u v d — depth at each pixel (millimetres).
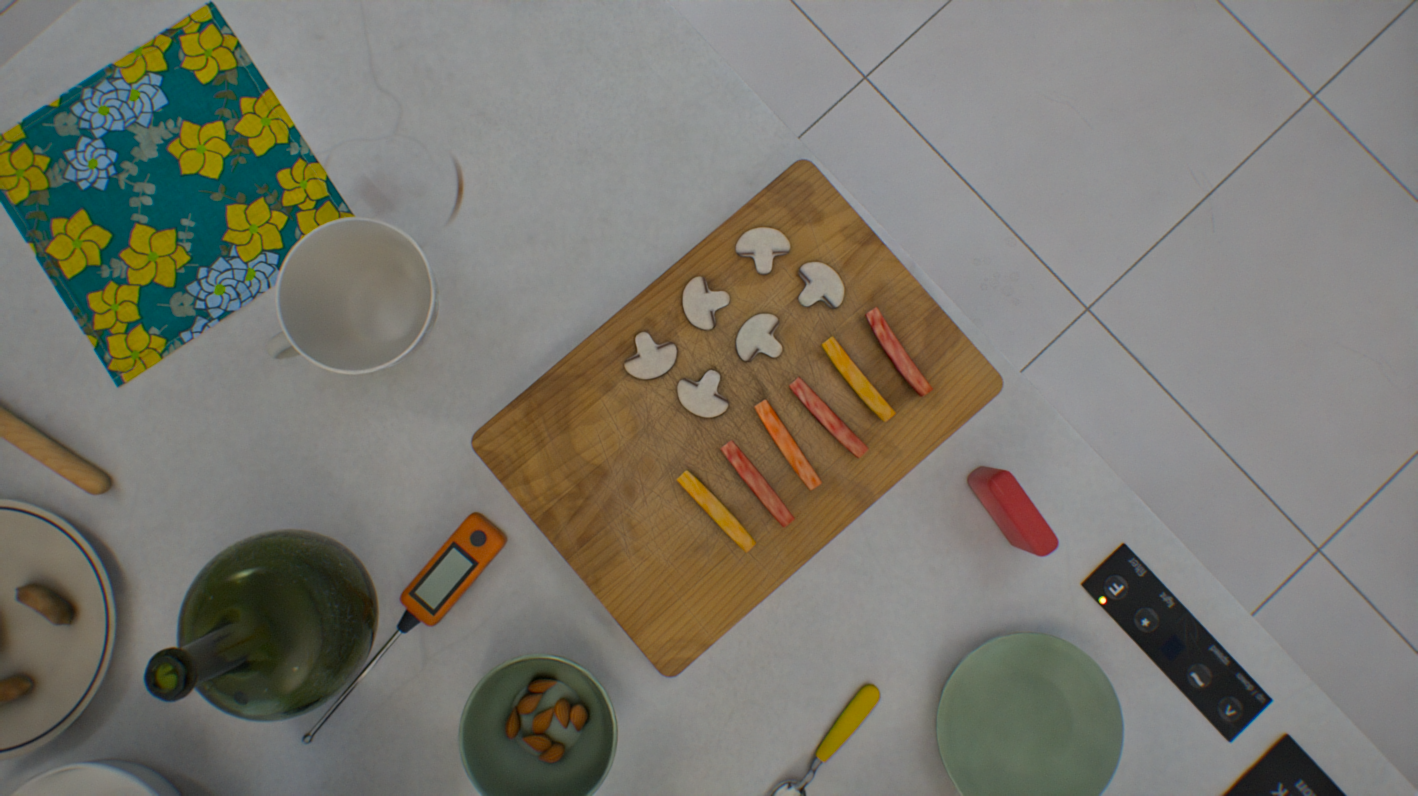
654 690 722
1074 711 715
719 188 753
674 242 750
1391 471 1653
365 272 734
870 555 731
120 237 747
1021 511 672
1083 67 1710
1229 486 1649
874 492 713
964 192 1690
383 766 716
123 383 738
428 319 668
